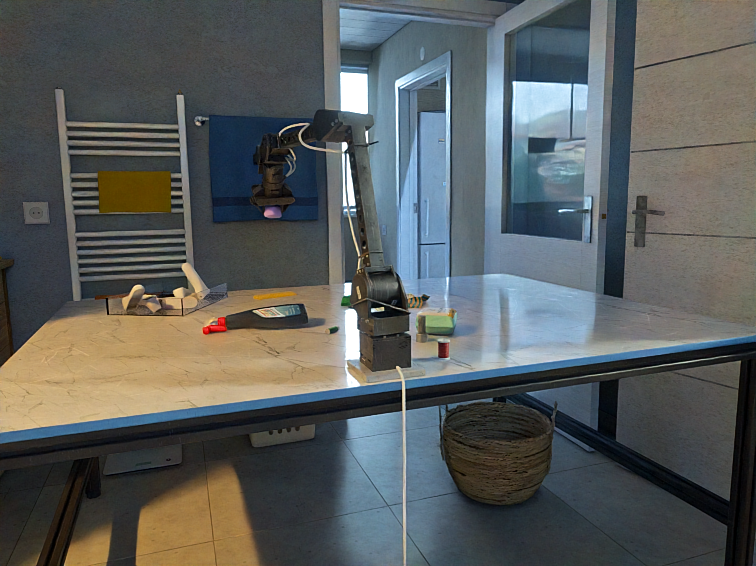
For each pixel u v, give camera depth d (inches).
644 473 73.14
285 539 72.82
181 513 79.18
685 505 79.63
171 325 64.44
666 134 79.47
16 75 91.66
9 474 91.22
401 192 196.41
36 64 92.38
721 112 72.99
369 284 44.60
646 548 69.99
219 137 99.49
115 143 94.89
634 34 94.38
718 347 55.67
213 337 58.49
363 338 45.89
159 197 97.92
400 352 44.85
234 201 101.78
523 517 77.15
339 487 85.85
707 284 76.37
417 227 205.62
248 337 58.30
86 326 64.46
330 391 41.84
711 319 64.06
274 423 41.09
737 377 74.06
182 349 53.87
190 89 100.49
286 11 104.15
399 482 87.12
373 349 44.02
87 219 97.76
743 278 72.41
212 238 105.01
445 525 75.49
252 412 40.43
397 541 72.10
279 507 80.44
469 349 52.61
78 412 37.95
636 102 82.92
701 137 75.41
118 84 96.66
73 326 64.54
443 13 114.10
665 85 78.99
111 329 62.77
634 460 74.61
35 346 55.69
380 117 211.36
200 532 74.57
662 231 81.18
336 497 82.96
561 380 49.54
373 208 46.64
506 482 77.29
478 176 145.69
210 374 45.96
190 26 99.18
